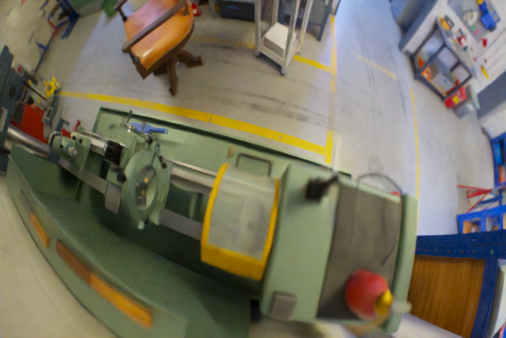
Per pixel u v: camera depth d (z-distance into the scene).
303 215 0.388
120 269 0.486
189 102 1.824
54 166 0.659
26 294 0.142
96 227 0.694
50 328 0.146
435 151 1.710
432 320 0.431
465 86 1.549
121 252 0.612
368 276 0.308
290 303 0.333
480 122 1.765
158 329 0.246
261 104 1.805
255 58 1.911
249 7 1.821
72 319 0.216
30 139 0.569
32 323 0.111
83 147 0.666
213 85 1.854
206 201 0.892
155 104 1.833
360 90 1.842
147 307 0.253
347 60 1.919
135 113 0.949
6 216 0.226
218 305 0.560
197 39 1.986
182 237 0.861
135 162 0.464
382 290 0.269
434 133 1.757
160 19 1.017
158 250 0.848
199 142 0.945
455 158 1.690
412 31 1.627
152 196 0.589
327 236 0.379
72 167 0.663
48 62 2.247
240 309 0.580
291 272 0.368
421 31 1.510
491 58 0.768
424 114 1.806
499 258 0.162
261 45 1.770
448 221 1.533
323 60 1.910
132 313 0.239
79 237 0.492
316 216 0.388
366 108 1.801
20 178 0.299
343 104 1.806
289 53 1.598
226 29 2.005
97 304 0.248
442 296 0.424
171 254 0.846
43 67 2.245
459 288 0.342
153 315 0.251
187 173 0.690
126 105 1.849
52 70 2.156
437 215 1.559
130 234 0.861
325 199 0.394
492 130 1.539
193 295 0.566
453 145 1.728
